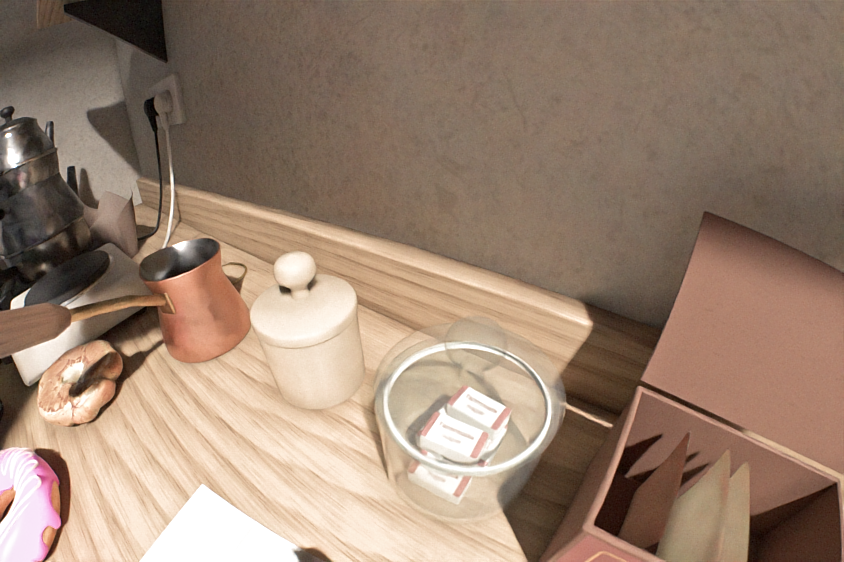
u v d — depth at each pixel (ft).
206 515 0.508
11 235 0.956
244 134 1.140
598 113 0.516
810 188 0.330
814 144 0.295
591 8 0.418
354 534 0.509
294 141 1.003
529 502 0.549
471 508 0.548
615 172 0.552
